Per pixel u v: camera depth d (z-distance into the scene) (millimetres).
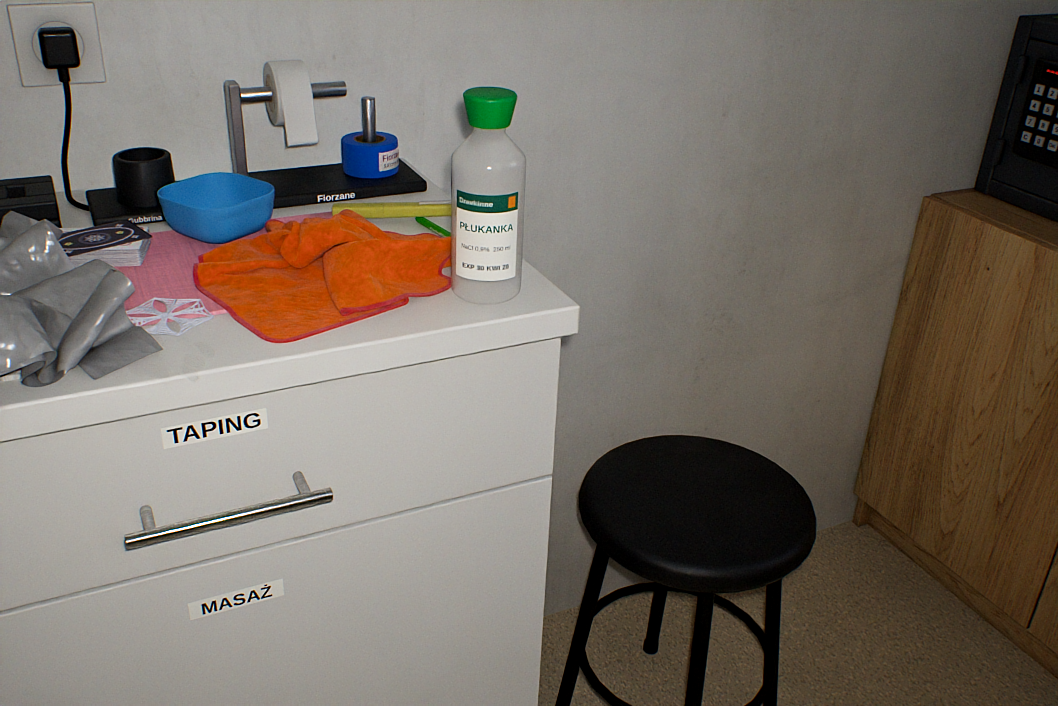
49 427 746
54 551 815
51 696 875
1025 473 1655
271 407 844
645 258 1546
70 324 782
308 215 1079
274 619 946
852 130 1617
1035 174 1668
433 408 919
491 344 891
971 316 1699
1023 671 1737
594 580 1441
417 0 1213
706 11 1398
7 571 804
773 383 1803
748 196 1582
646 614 1825
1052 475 1609
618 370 1624
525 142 1364
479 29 1264
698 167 1513
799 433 1898
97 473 801
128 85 1113
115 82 1106
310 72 1195
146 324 844
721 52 1440
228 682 955
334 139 1245
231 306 870
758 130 1532
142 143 1147
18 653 842
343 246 908
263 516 837
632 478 1405
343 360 831
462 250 888
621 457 1454
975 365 1710
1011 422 1663
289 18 1157
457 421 938
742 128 1517
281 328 847
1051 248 1547
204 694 949
